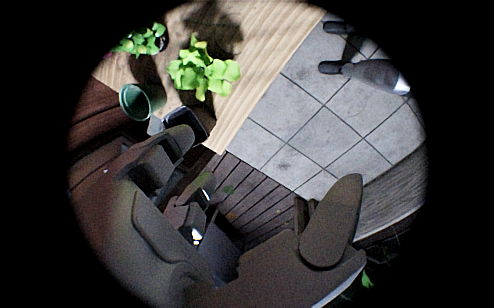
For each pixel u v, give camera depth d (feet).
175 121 1.075
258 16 0.744
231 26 0.799
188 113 1.173
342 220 0.175
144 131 3.212
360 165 3.862
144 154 0.285
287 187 4.805
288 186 4.773
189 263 0.206
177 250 0.207
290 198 5.066
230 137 1.231
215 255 4.719
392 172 3.644
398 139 3.249
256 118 3.745
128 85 0.923
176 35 0.872
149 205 0.199
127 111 1.025
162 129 2.373
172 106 1.175
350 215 0.177
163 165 0.306
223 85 0.851
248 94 1.014
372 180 4.029
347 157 3.820
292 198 5.047
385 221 3.121
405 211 2.819
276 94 3.337
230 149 4.420
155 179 0.278
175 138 0.380
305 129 3.648
